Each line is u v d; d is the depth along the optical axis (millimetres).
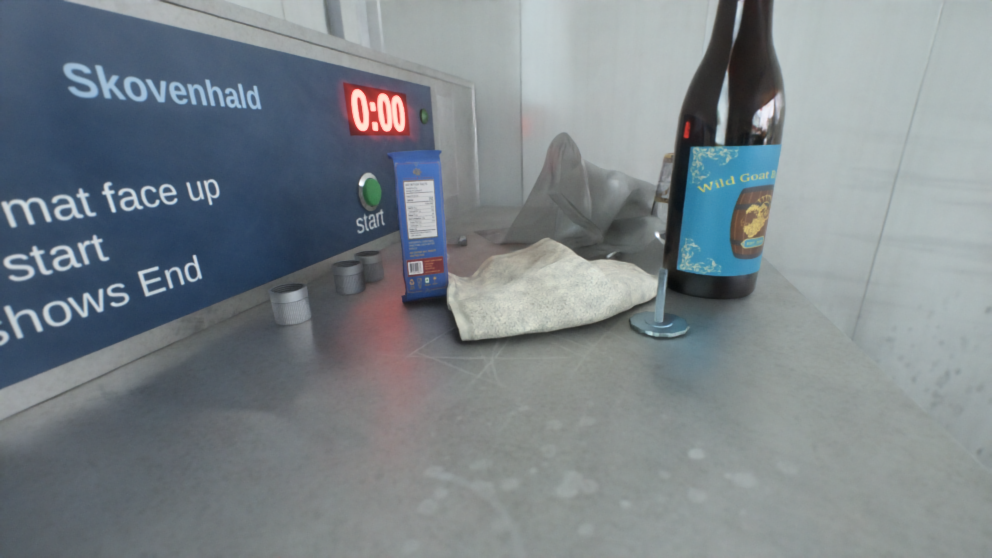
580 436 184
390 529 143
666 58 711
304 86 379
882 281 728
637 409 201
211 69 296
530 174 836
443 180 671
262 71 336
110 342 248
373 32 828
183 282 287
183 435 192
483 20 770
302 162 383
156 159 266
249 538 141
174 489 162
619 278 302
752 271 322
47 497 160
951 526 138
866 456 168
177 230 281
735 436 181
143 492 161
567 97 772
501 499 153
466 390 221
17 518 151
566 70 758
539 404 207
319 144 402
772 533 137
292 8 652
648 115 746
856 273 735
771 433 182
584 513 146
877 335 758
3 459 181
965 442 775
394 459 174
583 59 745
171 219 277
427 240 321
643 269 410
